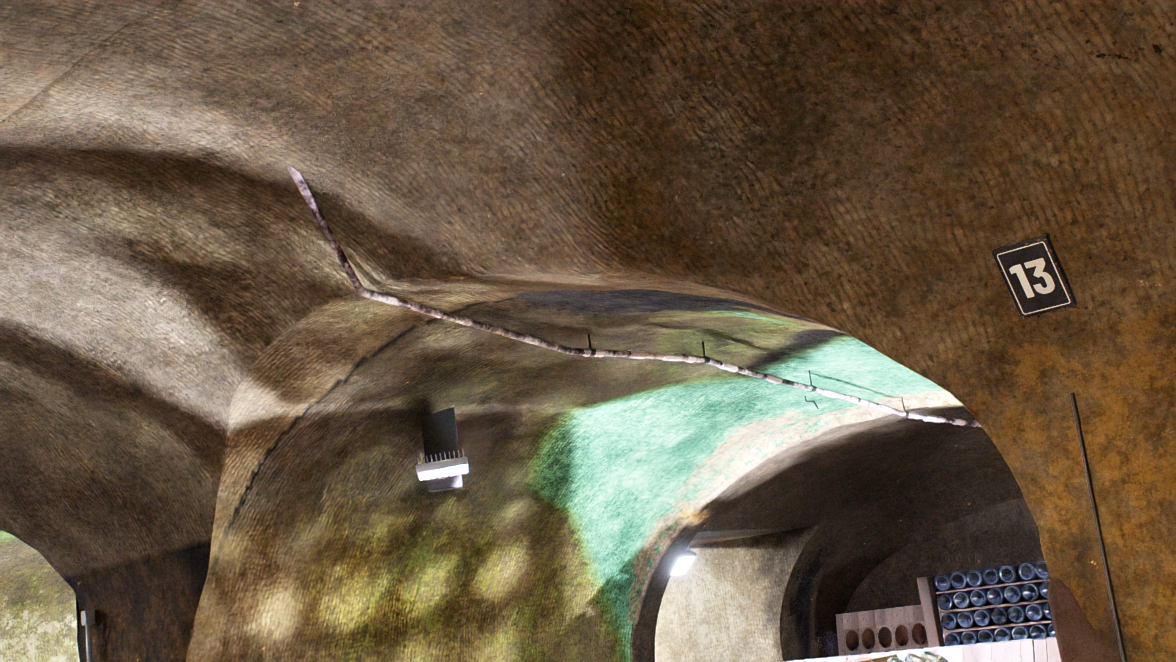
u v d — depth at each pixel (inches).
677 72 102.09
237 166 124.07
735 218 110.83
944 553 292.85
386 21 101.96
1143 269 97.26
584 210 115.92
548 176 114.79
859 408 223.29
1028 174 97.93
